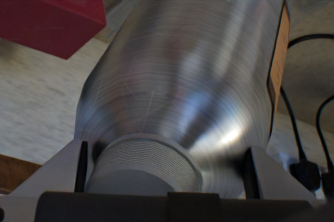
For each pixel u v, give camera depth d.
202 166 0.257
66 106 0.858
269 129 0.291
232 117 0.260
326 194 1.034
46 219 0.180
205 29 0.287
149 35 0.284
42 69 0.864
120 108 0.262
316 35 0.986
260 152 0.261
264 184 0.239
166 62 0.267
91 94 0.277
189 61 0.268
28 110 0.818
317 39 1.000
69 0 0.752
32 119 0.815
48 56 0.881
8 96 0.810
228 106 0.261
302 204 0.183
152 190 0.240
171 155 0.247
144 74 0.264
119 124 0.262
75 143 0.267
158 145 0.249
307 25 0.972
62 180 0.242
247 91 0.271
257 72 0.285
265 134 0.277
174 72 0.263
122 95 0.263
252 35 0.301
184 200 0.183
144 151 0.246
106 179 0.244
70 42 0.784
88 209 0.182
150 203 0.184
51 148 0.811
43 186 0.238
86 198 0.186
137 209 0.182
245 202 0.185
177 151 0.250
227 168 0.259
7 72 0.827
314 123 1.184
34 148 0.795
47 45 0.785
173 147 0.250
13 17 0.744
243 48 0.288
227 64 0.272
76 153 0.260
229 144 0.257
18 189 0.236
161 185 0.239
